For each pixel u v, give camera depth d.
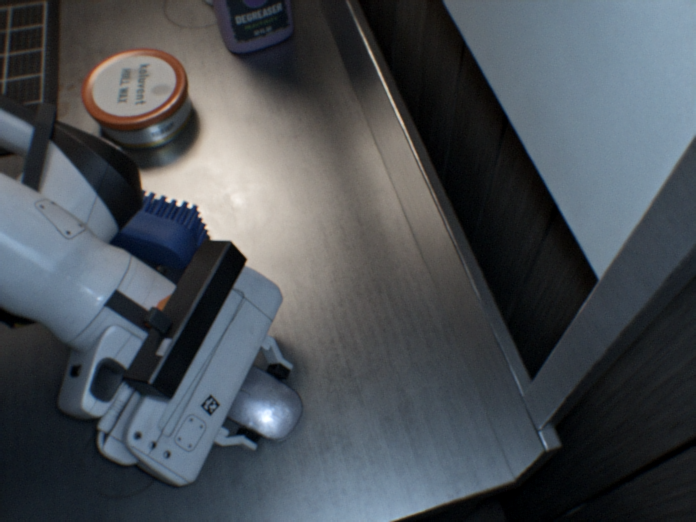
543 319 0.870
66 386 0.500
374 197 0.735
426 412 0.610
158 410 0.513
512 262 0.924
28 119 0.541
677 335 0.570
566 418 0.878
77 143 0.543
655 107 0.254
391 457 0.589
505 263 0.954
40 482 0.585
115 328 0.479
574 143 0.323
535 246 0.828
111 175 0.551
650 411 0.652
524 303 0.924
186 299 0.457
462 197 1.064
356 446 0.595
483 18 0.390
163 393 0.432
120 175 0.556
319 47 0.860
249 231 0.716
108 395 0.475
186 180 0.754
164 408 0.517
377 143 0.765
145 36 0.879
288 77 0.834
